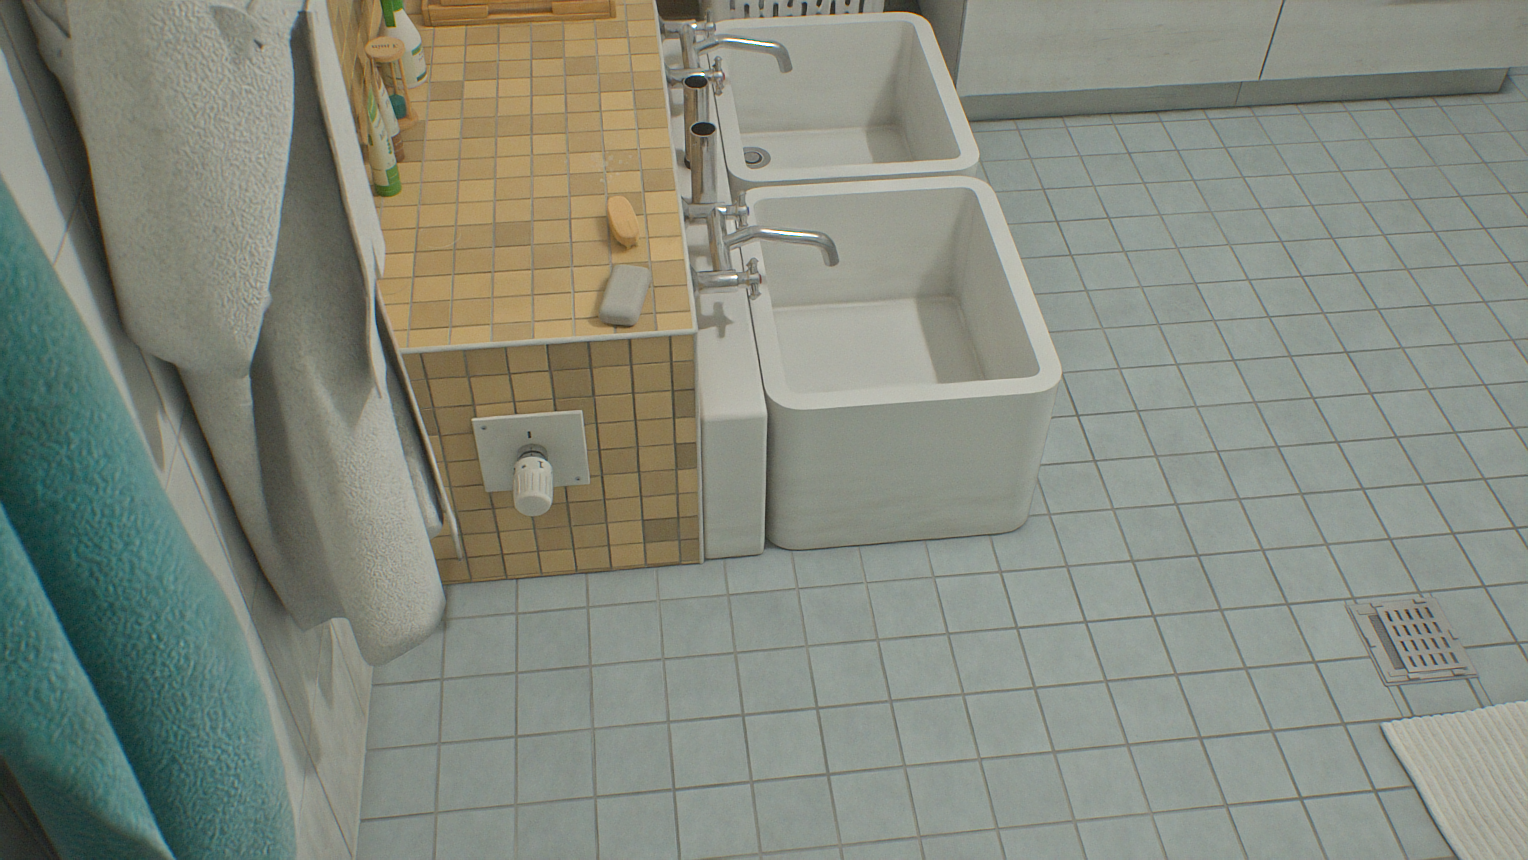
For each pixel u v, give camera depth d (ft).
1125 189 8.856
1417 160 9.130
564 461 6.053
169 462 3.784
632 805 5.827
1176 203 8.763
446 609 6.509
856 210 7.236
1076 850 5.723
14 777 2.738
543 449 5.959
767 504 6.638
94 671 2.346
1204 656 6.403
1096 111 9.424
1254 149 9.184
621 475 6.193
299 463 4.211
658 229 6.079
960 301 7.675
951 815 5.821
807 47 8.402
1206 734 6.118
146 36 2.954
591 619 6.479
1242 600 6.630
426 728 6.063
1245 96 9.484
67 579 2.204
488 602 6.536
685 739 6.049
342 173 3.486
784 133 8.812
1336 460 7.268
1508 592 6.692
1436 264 8.389
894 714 6.157
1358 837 5.790
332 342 3.874
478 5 7.152
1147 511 7.002
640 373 5.762
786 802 5.848
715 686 6.237
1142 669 6.346
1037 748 6.051
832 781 5.921
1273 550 6.851
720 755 5.997
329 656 5.496
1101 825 5.804
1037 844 5.738
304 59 3.380
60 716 2.164
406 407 4.394
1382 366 7.765
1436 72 9.532
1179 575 6.726
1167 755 6.041
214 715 2.616
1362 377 7.703
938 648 6.403
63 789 2.201
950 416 6.214
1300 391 7.617
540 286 5.802
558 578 6.640
